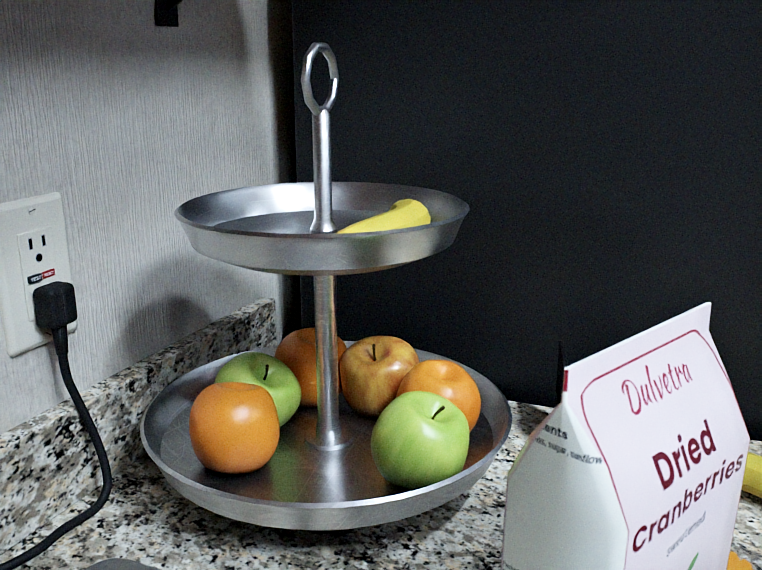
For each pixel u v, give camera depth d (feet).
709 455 1.273
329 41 2.577
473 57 2.401
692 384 1.302
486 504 1.982
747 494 2.010
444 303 2.669
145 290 2.265
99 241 2.062
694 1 2.112
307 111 2.680
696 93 2.174
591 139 2.326
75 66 1.910
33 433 1.821
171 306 2.391
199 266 2.507
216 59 2.464
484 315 2.621
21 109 1.770
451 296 2.651
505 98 2.396
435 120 2.505
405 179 2.603
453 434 1.773
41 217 1.842
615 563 1.109
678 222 2.289
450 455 1.755
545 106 2.354
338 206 2.250
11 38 1.719
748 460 1.966
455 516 1.930
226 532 1.864
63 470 1.927
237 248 1.634
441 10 2.401
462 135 2.483
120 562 1.593
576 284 2.465
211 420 1.847
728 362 2.339
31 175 1.820
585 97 2.300
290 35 2.883
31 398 1.896
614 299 2.429
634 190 2.315
